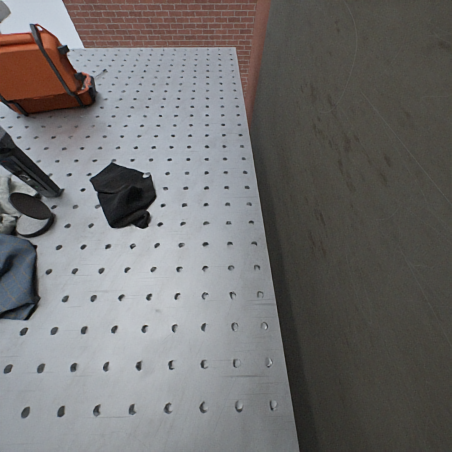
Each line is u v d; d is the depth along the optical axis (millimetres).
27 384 281
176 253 382
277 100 603
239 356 299
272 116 658
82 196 451
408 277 202
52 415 265
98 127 579
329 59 331
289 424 261
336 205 319
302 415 464
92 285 351
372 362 251
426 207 183
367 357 259
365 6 252
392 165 218
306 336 436
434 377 179
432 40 176
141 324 320
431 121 178
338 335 320
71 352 301
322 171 359
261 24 781
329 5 329
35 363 294
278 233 617
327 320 352
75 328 317
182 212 429
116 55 831
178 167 498
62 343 306
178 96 665
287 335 554
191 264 371
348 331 296
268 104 703
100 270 371
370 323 253
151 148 533
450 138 164
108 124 586
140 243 392
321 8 353
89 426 260
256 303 336
